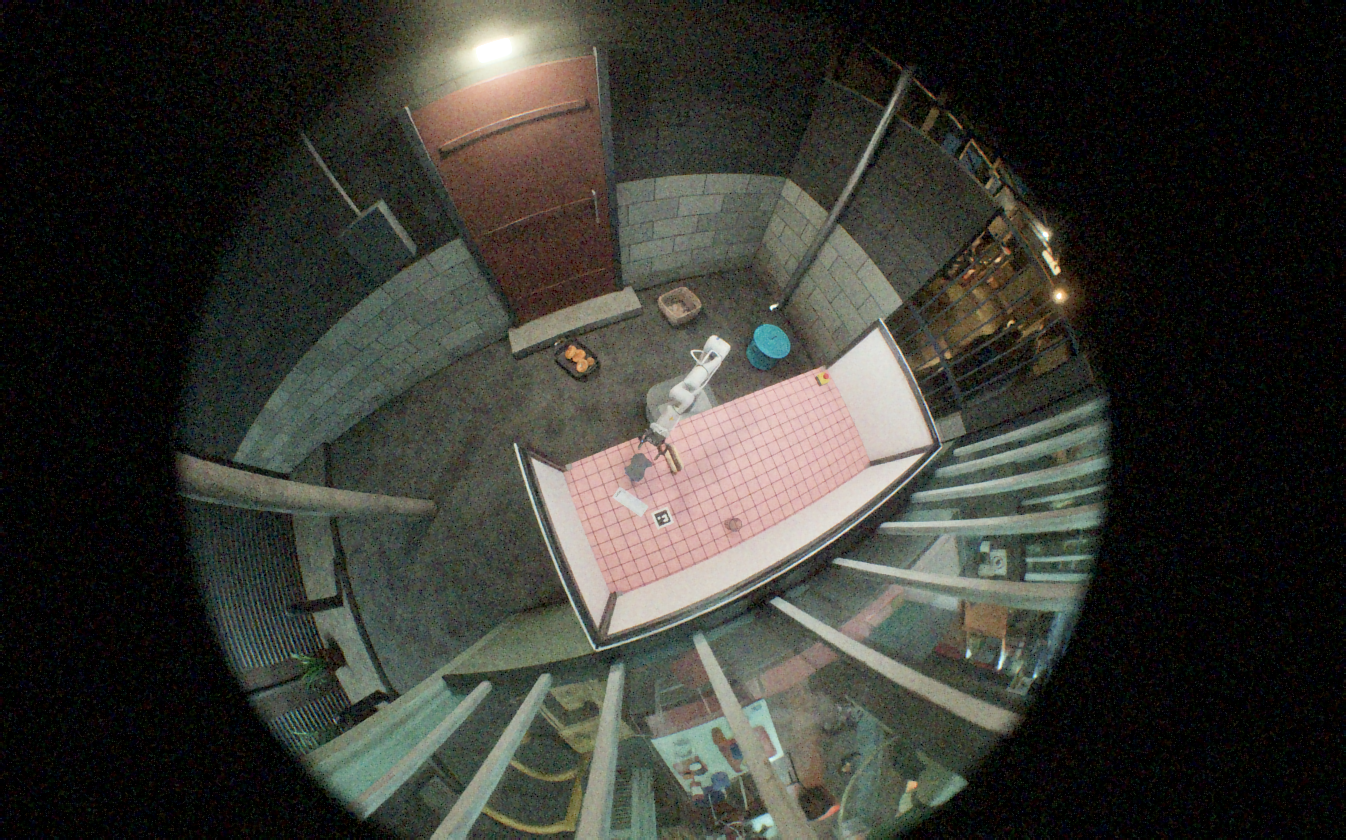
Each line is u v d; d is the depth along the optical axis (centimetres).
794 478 145.3
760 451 148.4
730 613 93.9
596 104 75.0
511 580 198.7
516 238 147.2
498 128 70.2
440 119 49.2
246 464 117.8
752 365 238.0
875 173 81.6
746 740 32.9
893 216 91.8
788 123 95.2
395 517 158.4
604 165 117.2
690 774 96.0
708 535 139.2
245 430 95.7
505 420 225.9
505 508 210.8
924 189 59.6
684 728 112.8
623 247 195.3
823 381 152.3
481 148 77.5
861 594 72.0
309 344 110.8
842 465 146.9
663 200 159.4
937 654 136.9
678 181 144.7
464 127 60.8
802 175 133.7
